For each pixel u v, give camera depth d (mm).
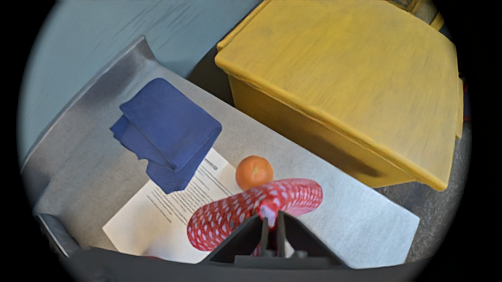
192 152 346
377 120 359
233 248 89
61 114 318
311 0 507
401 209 320
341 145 432
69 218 320
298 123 466
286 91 387
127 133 374
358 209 324
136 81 433
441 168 317
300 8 492
